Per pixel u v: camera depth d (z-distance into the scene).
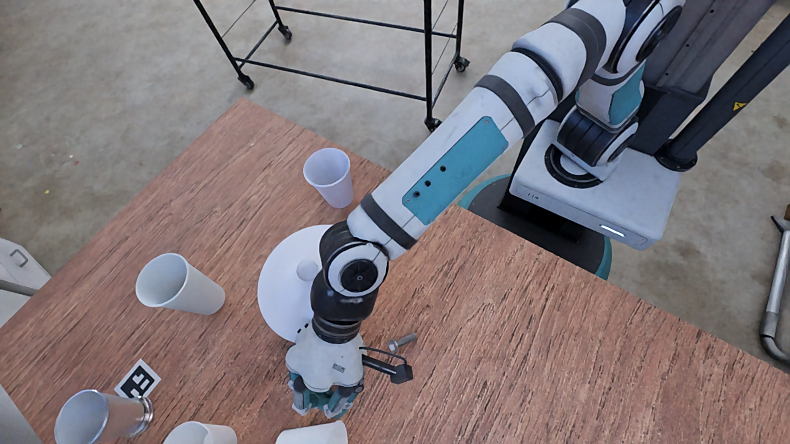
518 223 1.266
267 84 2.106
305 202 0.746
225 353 0.620
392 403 0.560
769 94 1.729
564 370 0.557
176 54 2.329
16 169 2.002
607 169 0.721
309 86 2.062
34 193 1.904
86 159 1.979
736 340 1.259
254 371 0.602
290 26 2.340
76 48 2.487
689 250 1.422
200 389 0.597
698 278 1.369
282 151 0.814
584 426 0.521
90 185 1.888
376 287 0.377
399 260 0.667
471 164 0.349
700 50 0.575
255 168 0.800
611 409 0.527
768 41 0.519
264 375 0.598
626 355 0.558
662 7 0.323
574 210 0.766
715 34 0.546
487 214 1.294
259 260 0.695
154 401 0.595
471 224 0.686
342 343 0.407
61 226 1.784
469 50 2.069
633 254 1.437
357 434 0.545
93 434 0.528
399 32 2.203
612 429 0.516
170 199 0.784
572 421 0.525
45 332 0.670
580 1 0.349
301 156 0.802
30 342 0.664
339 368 0.404
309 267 0.512
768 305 1.280
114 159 1.956
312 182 0.671
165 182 0.807
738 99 0.591
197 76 2.205
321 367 0.397
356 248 0.348
